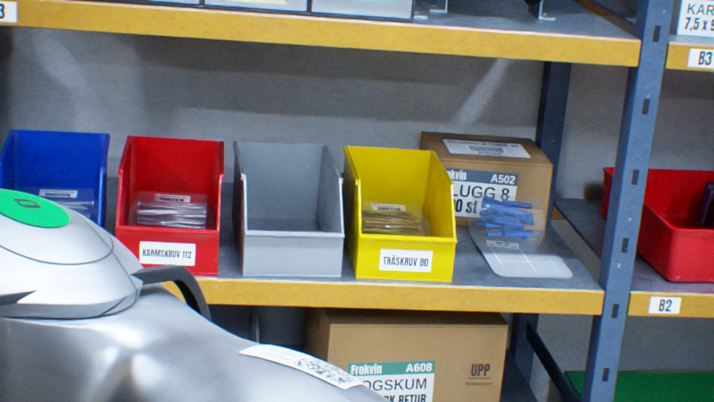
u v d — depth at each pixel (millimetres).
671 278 1889
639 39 1732
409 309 1934
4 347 241
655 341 2384
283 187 1966
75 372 248
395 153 1978
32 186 1903
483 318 1928
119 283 263
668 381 2307
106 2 1601
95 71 2062
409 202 2006
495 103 2187
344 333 1861
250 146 1936
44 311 245
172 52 2072
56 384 247
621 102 2223
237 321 2130
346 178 1937
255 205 1967
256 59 2097
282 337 2261
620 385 2292
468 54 1687
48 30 2029
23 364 244
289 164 1957
